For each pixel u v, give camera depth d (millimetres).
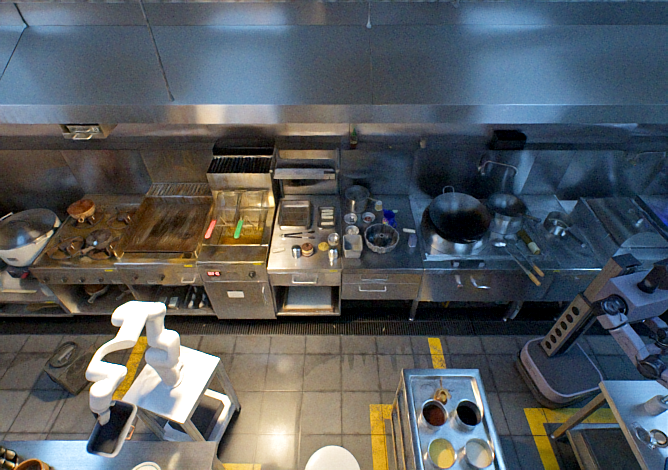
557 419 2653
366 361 2973
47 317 3288
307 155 2975
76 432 2601
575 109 1763
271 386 2831
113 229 2964
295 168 2619
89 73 1840
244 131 2959
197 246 2639
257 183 2863
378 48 1899
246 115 1794
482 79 1812
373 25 1967
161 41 1927
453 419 1938
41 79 1826
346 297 2910
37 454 1796
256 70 1843
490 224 2956
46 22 1970
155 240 2778
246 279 2728
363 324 3350
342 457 1957
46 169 3084
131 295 3205
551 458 2476
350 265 2659
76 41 1930
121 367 1501
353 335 3141
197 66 1856
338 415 2677
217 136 2992
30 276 3034
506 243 2814
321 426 2624
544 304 3362
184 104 1758
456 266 2645
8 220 3055
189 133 2974
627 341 1908
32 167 3071
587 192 3219
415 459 1776
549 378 2606
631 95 1766
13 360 2989
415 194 3244
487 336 3131
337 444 2541
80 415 2683
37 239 2924
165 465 1761
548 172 3075
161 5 1911
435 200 2951
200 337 3133
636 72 1825
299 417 2668
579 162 3007
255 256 2631
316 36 1936
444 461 1781
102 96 1781
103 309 3103
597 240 2923
